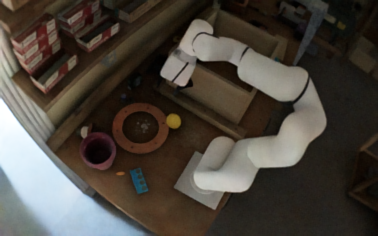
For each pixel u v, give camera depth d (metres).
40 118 0.850
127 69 1.231
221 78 1.005
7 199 1.563
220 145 0.763
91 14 0.732
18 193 1.615
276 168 2.047
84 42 0.663
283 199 1.897
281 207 1.857
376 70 2.703
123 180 0.980
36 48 0.597
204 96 1.138
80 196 1.716
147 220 0.905
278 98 0.575
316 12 2.161
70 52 0.653
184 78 0.878
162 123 1.136
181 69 0.844
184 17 1.492
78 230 1.569
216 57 0.728
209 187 0.723
